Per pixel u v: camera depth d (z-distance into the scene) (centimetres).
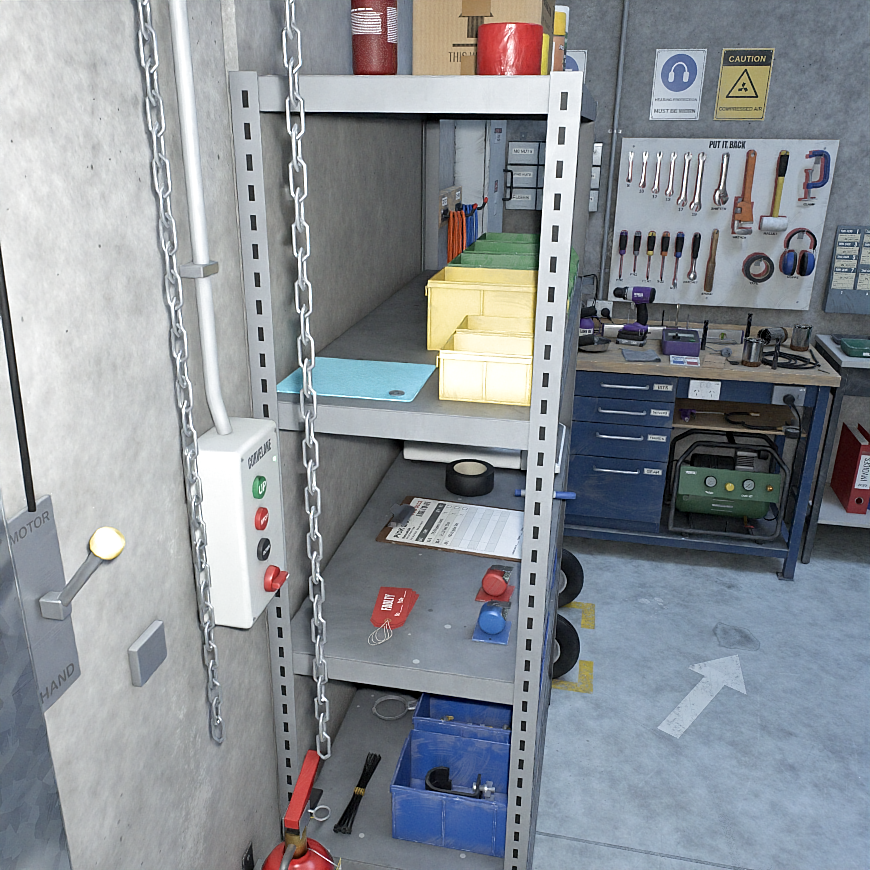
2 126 65.6
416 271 219.4
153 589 95.2
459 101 98.1
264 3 111.9
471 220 248.0
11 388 67.4
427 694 175.3
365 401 117.8
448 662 130.5
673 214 352.7
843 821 223.2
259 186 106.5
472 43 137.9
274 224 121.4
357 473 178.0
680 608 320.2
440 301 141.8
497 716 177.3
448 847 148.9
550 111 96.2
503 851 146.5
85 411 79.4
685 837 217.3
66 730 80.9
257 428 105.3
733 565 352.3
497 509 181.9
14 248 68.1
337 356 140.5
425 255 226.0
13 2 65.8
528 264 169.2
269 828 141.5
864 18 317.6
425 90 98.5
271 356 114.7
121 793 92.1
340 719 181.1
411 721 180.4
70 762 82.0
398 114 183.8
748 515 350.0
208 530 101.7
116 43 79.6
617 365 321.7
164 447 94.9
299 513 142.9
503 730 160.1
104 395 82.3
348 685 185.5
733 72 332.6
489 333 127.7
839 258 345.6
